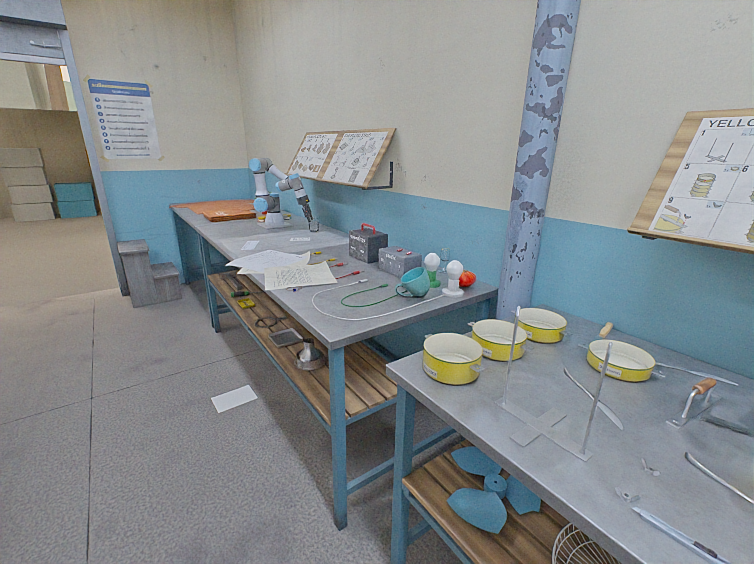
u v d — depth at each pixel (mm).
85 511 1404
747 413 775
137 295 3139
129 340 2630
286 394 2078
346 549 1282
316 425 1850
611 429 726
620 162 1053
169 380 2189
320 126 2411
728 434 717
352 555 1263
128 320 2928
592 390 843
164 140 3302
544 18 1037
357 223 2262
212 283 2543
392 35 1709
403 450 987
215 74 3382
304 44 2382
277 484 1525
